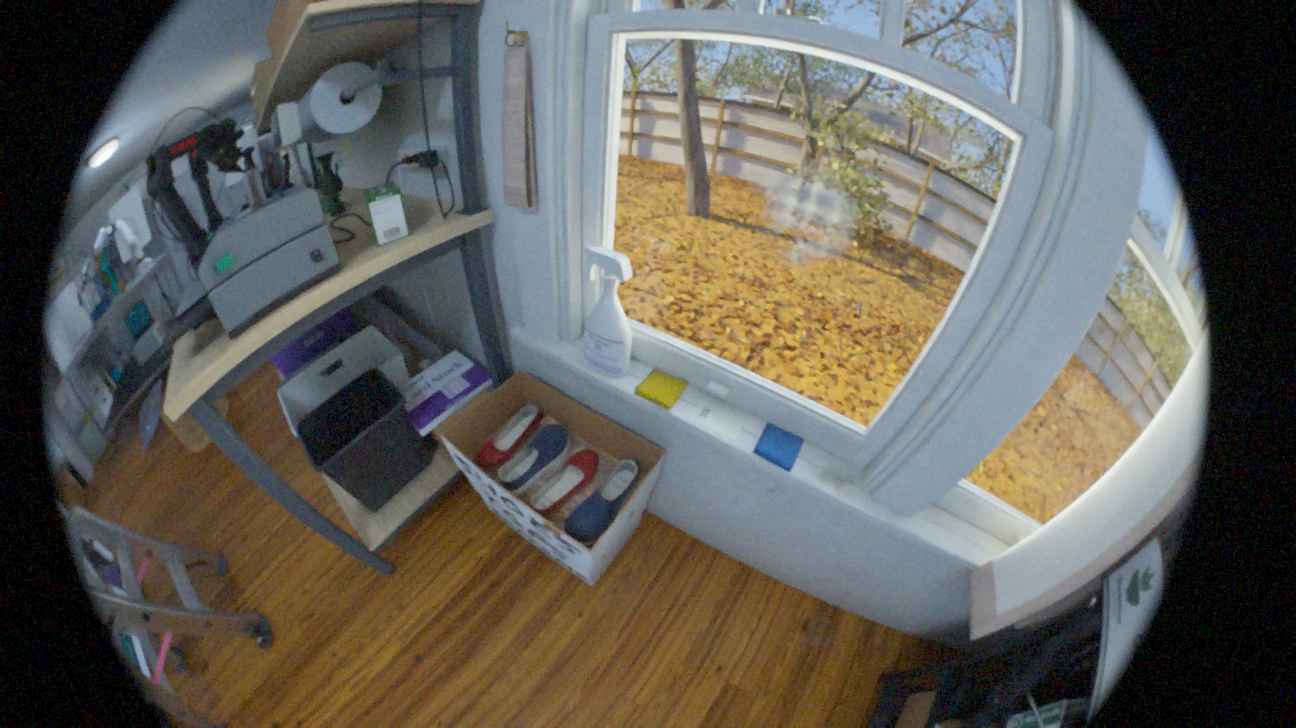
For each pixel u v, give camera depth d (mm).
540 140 506
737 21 291
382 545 778
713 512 893
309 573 741
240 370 342
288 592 659
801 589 886
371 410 882
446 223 610
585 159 559
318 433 733
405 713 511
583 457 873
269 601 600
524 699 629
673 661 744
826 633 770
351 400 811
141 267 730
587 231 657
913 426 447
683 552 1002
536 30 369
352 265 478
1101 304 152
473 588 856
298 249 372
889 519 501
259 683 347
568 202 589
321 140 571
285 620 580
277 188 1037
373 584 790
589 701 646
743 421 670
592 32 391
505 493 683
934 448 406
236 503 810
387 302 1536
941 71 187
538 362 951
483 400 853
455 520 1013
